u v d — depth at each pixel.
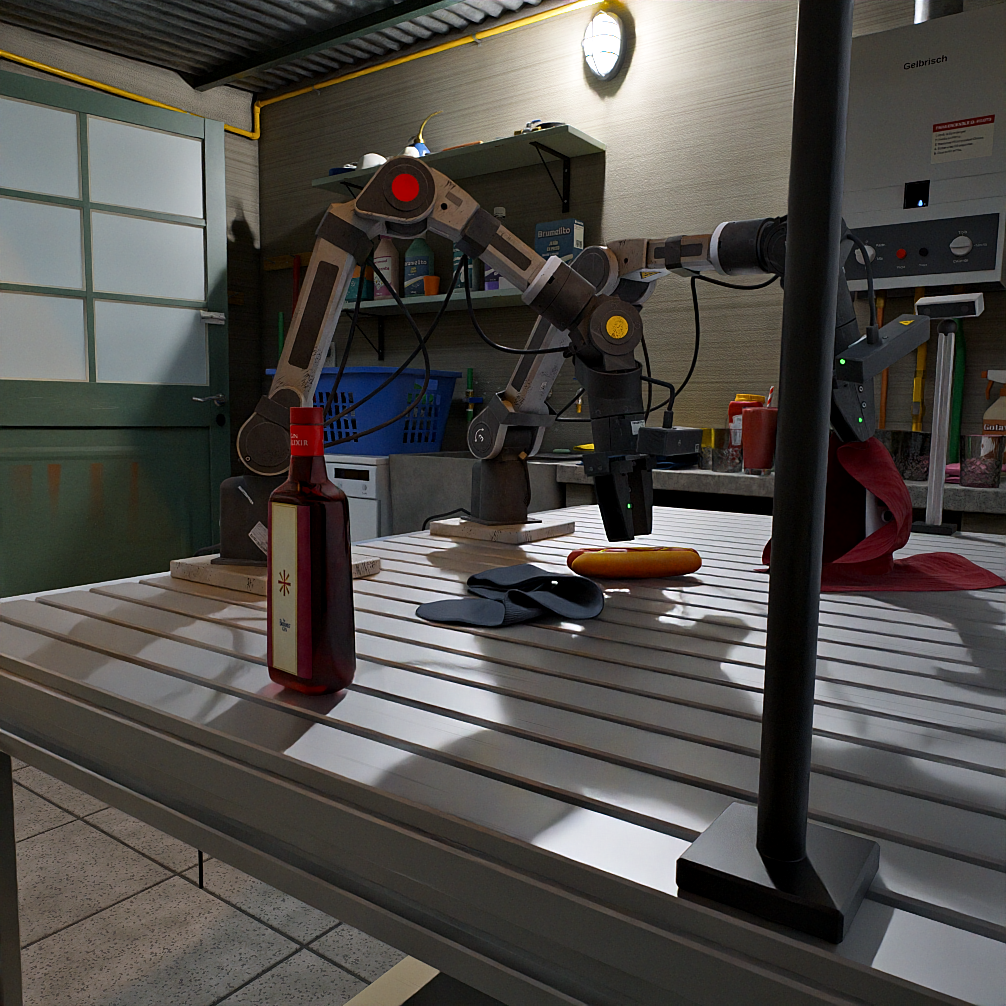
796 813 0.312
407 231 0.888
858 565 0.946
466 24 2.877
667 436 0.824
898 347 0.850
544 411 1.211
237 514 0.867
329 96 3.296
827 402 0.297
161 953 1.540
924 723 0.495
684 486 1.948
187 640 0.646
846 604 0.802
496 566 0.970
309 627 0.510
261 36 2.930
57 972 1.483
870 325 0.838
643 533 0.930
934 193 1.894
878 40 1.936
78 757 0.578
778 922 0.295
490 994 0.372
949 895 0.314
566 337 1.128
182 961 1.518
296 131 3.420
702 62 2.416
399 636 0.663
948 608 0.792
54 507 2.859
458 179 2.959
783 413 0.301
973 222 1.851
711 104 2.410
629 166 2.574
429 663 0.593
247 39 2.965
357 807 0.402
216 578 0.833
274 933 1.604
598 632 0.684
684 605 0.787
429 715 0.492
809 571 0.302
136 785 0.537
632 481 0.931
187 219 3.041
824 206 0.288
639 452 0.837
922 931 0.292
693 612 0.759
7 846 0.721
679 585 0.879
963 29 1.837
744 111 2.356
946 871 0.331
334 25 2.829
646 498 0.932
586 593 0.781
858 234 1.991
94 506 2.940
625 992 0.332
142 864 1.838
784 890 0.294
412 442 2.802
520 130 2.580
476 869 0.358
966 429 2.096
